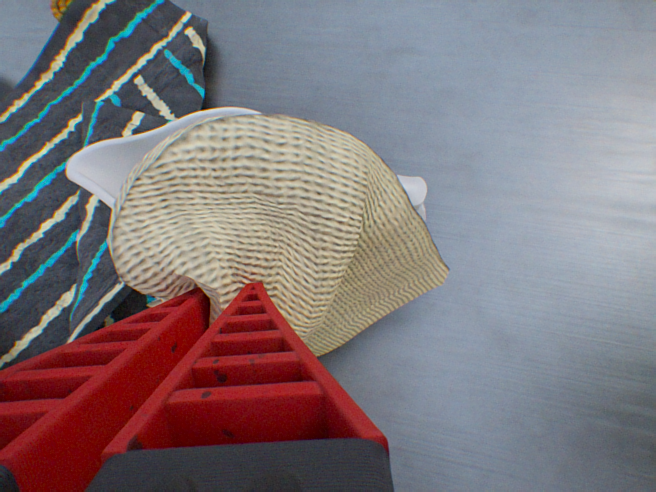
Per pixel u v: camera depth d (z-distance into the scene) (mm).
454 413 185
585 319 193
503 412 183
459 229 215
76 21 270
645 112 229
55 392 58
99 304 183
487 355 192
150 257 89
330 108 252
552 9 261
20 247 233
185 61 254
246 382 57
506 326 196
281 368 56
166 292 95
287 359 56
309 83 260
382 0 279
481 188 222
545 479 173
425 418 185
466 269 208
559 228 210
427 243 136
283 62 269
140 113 234
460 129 237
